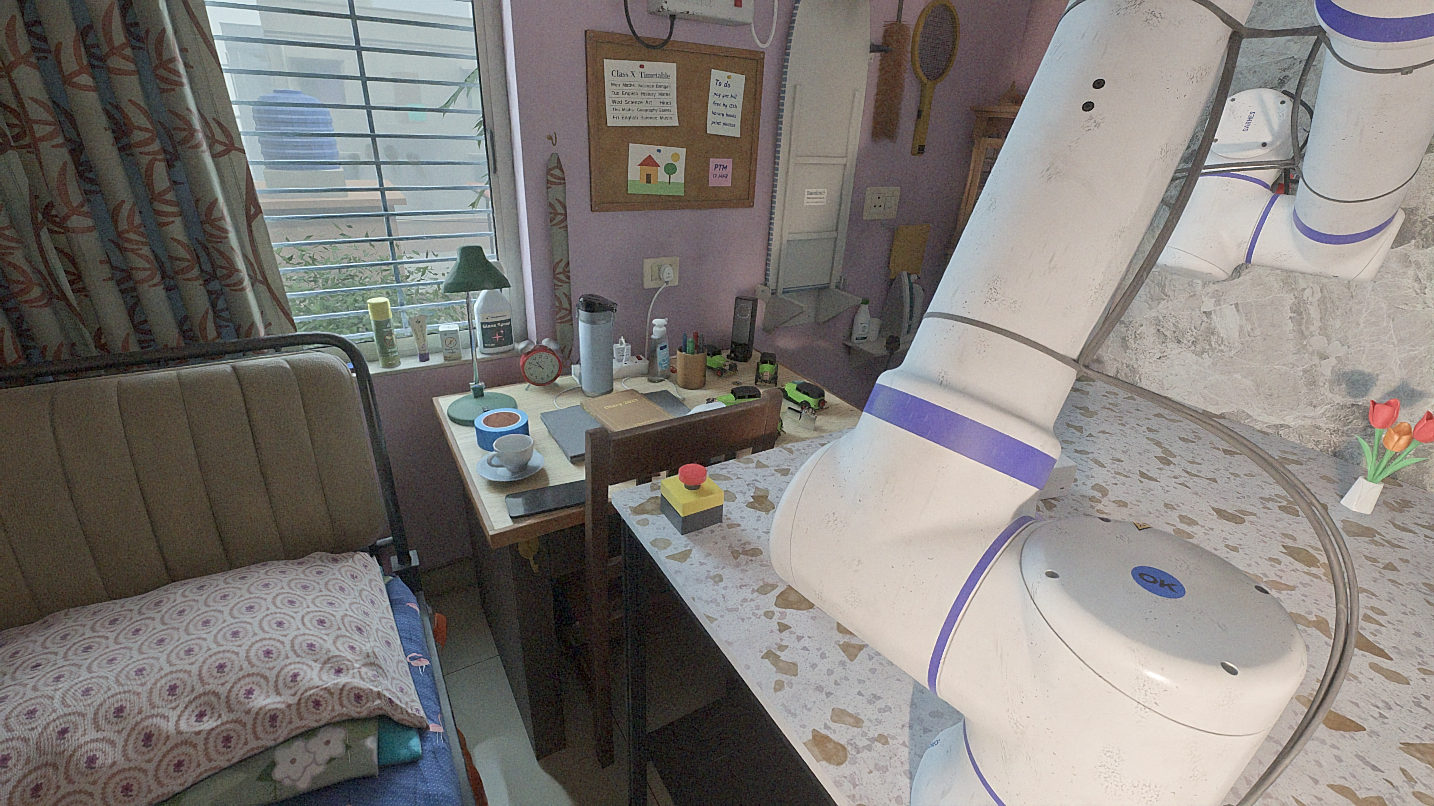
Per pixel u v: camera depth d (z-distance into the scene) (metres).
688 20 1.544
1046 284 0.445
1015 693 0.385
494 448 1.172
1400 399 1.073
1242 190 0.850
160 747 0.748
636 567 0.974
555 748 1.382
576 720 1.466
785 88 1.711
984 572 0.415
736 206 1.817
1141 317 1.421
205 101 1.077
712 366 1.739
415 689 0.987
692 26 1.556
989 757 0.424
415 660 1.049
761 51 1.665
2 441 0.912
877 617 0.458
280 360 1.111
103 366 1.030
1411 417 1.065
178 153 1.098
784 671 0.645
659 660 1.643
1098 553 0.399
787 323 2.127
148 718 0.758
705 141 1.689
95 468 0.967
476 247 1.191
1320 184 0.671
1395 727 0.613
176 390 1.027
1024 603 0.386
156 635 0.854
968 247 0.489
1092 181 0.438
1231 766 0.336
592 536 1.063
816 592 0.508
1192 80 0.434
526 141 1.457
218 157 1.116
